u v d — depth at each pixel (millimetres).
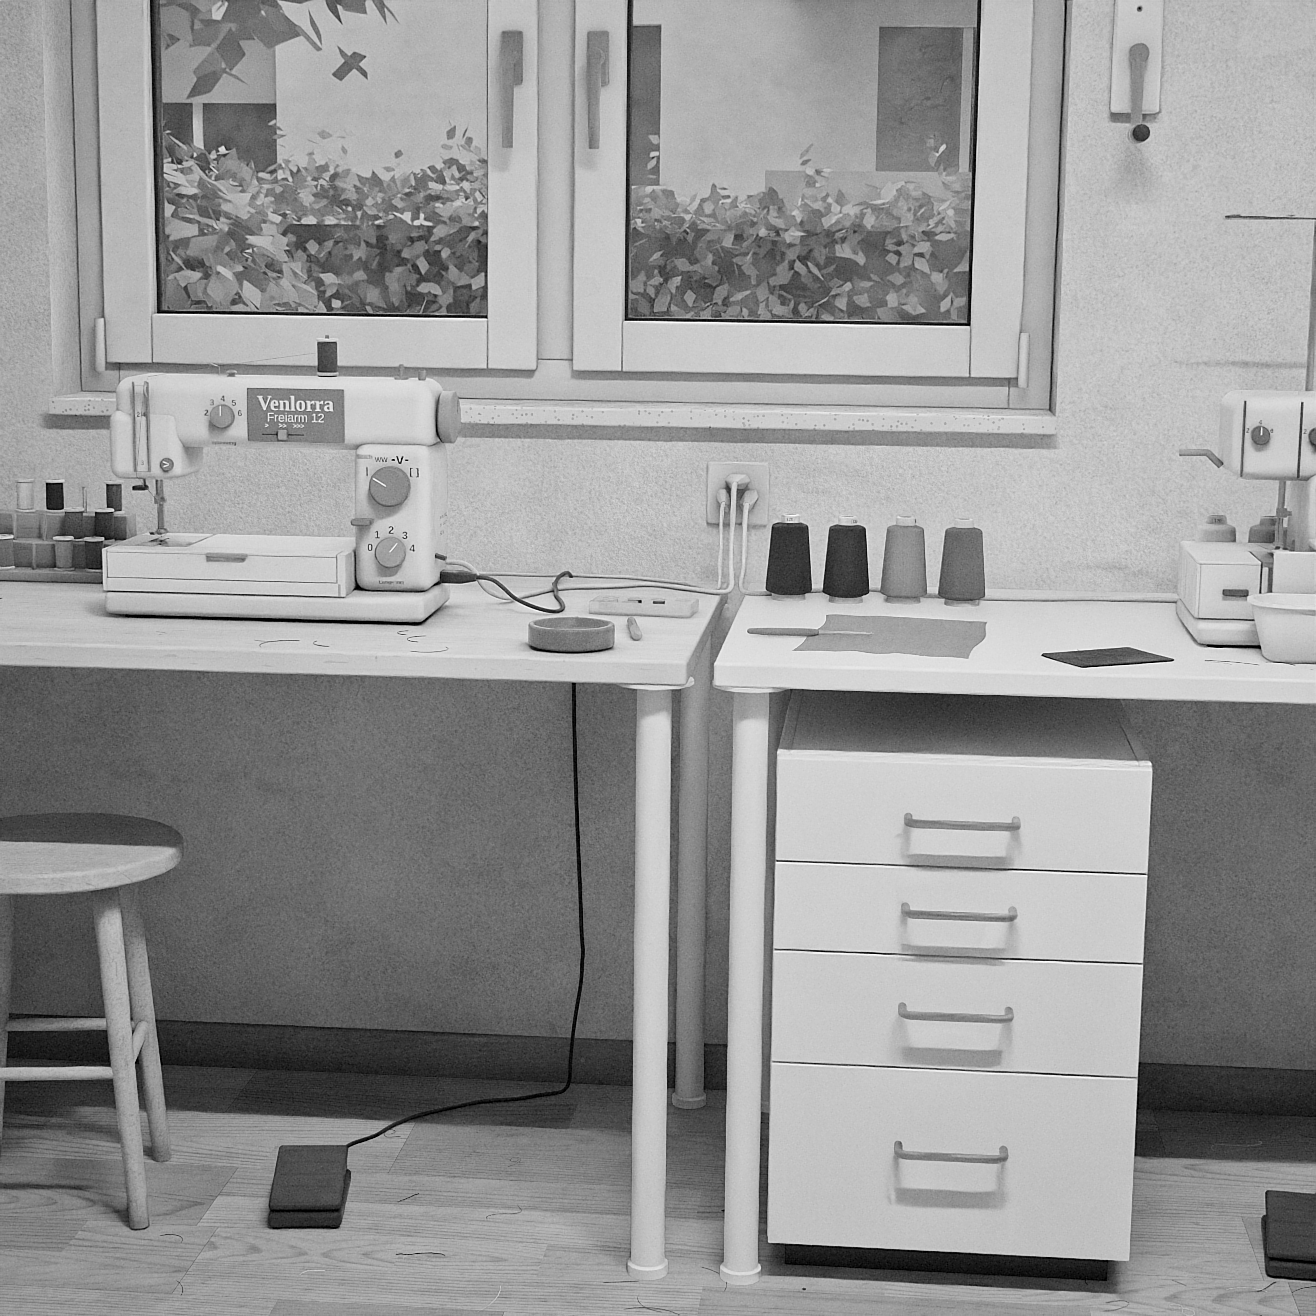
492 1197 3060
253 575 2906
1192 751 3323
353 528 3385
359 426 2911
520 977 3472
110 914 2905
